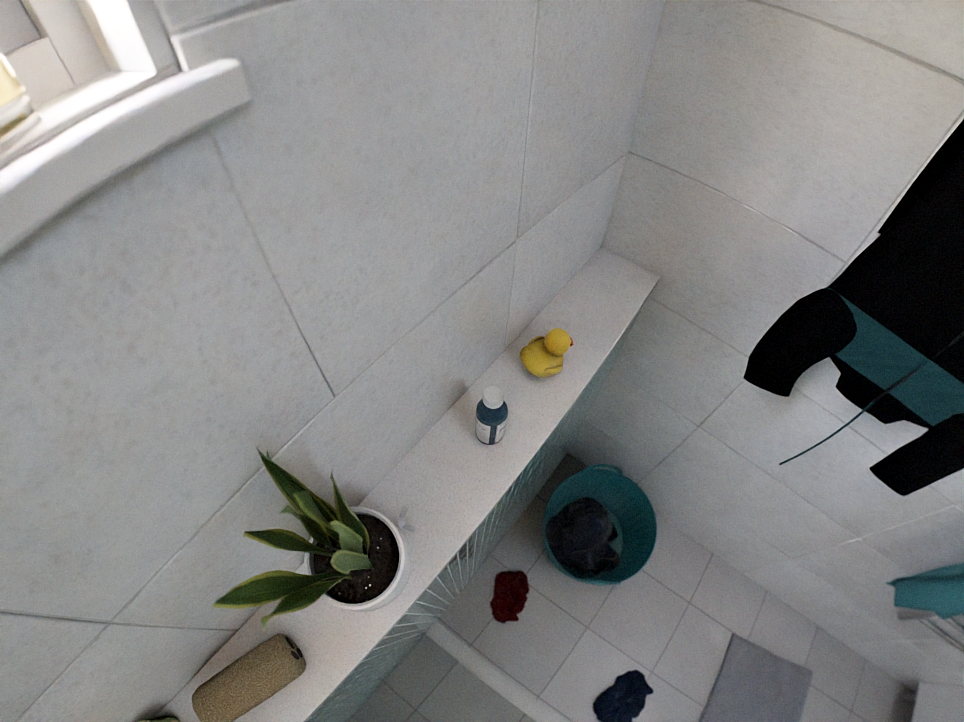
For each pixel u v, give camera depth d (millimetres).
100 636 242
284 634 445
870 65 312
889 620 851
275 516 386
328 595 393
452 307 457
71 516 184
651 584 1315
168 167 148
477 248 426
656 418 1110
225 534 329
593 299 756
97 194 128
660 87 529
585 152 506
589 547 1339
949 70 253
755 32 381
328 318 303
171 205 160
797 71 379
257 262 222
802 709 979
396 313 374
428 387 524
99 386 172
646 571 1344
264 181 194
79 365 157
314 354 312
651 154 626
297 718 387
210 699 346
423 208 318
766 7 349
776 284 617
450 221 359
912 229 317
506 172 384
